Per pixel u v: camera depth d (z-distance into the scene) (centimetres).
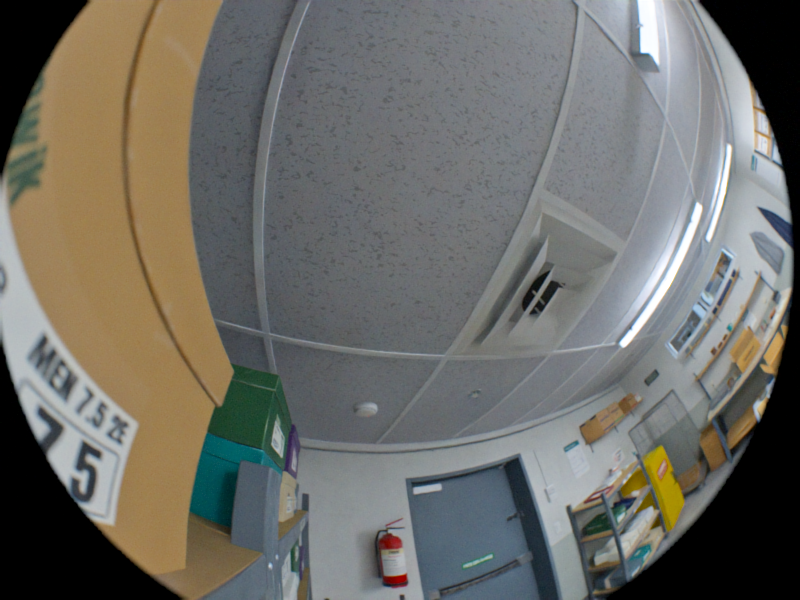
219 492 12.0
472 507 101.0
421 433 122.8
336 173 41.5
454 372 81.6
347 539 61.8
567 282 63.0
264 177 39.4
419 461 123.9
